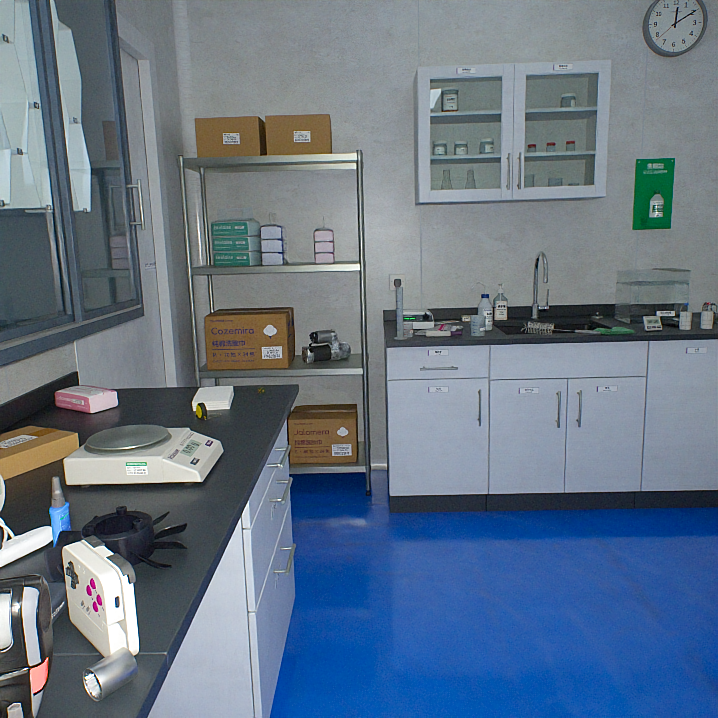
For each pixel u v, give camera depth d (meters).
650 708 1.771
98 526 0.971
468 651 2.029
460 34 3.229
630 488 2.944
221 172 3.366
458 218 3.395
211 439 1.372
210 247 3.446
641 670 1.922
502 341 2.783
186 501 1.141
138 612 0.804
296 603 2.322
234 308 3.457
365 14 3.219
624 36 3.218
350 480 3.476
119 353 2.546
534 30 3.219
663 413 2.876
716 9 3.188
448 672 1.935
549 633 2.109
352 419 3.246
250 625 1.476
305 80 3.281
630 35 3.216
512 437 2.909
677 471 2.925
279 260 3.112
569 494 3.018
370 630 2.151
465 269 3.443
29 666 0.608
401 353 2.846
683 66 3.239
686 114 3.280
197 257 3.447
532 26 3.216
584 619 2.179
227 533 1.024
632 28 3.210
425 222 3.402
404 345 2.794
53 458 1.368
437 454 2.930
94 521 0.955
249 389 1.979
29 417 1.731
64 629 0.773
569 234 3.400
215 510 1.099
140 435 1.287
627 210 3.372
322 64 3.266
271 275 3.467
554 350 2.832
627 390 2.859
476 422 2.899
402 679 1.911
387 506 3.129
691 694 1.820
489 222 3.396
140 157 2.836
